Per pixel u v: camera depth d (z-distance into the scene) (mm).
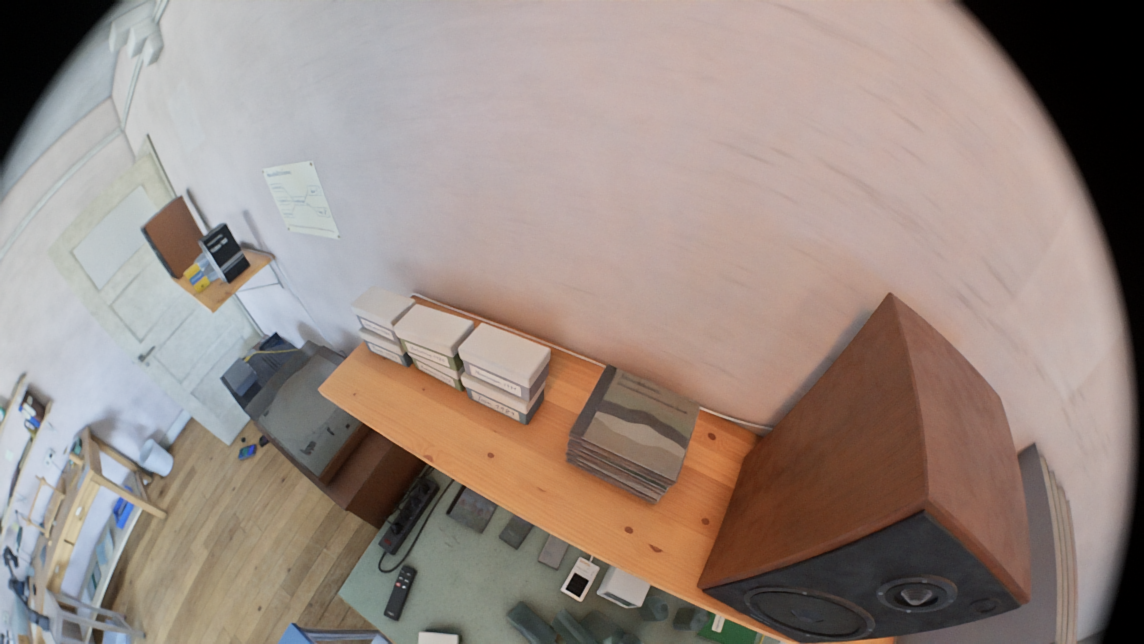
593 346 569
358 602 929
